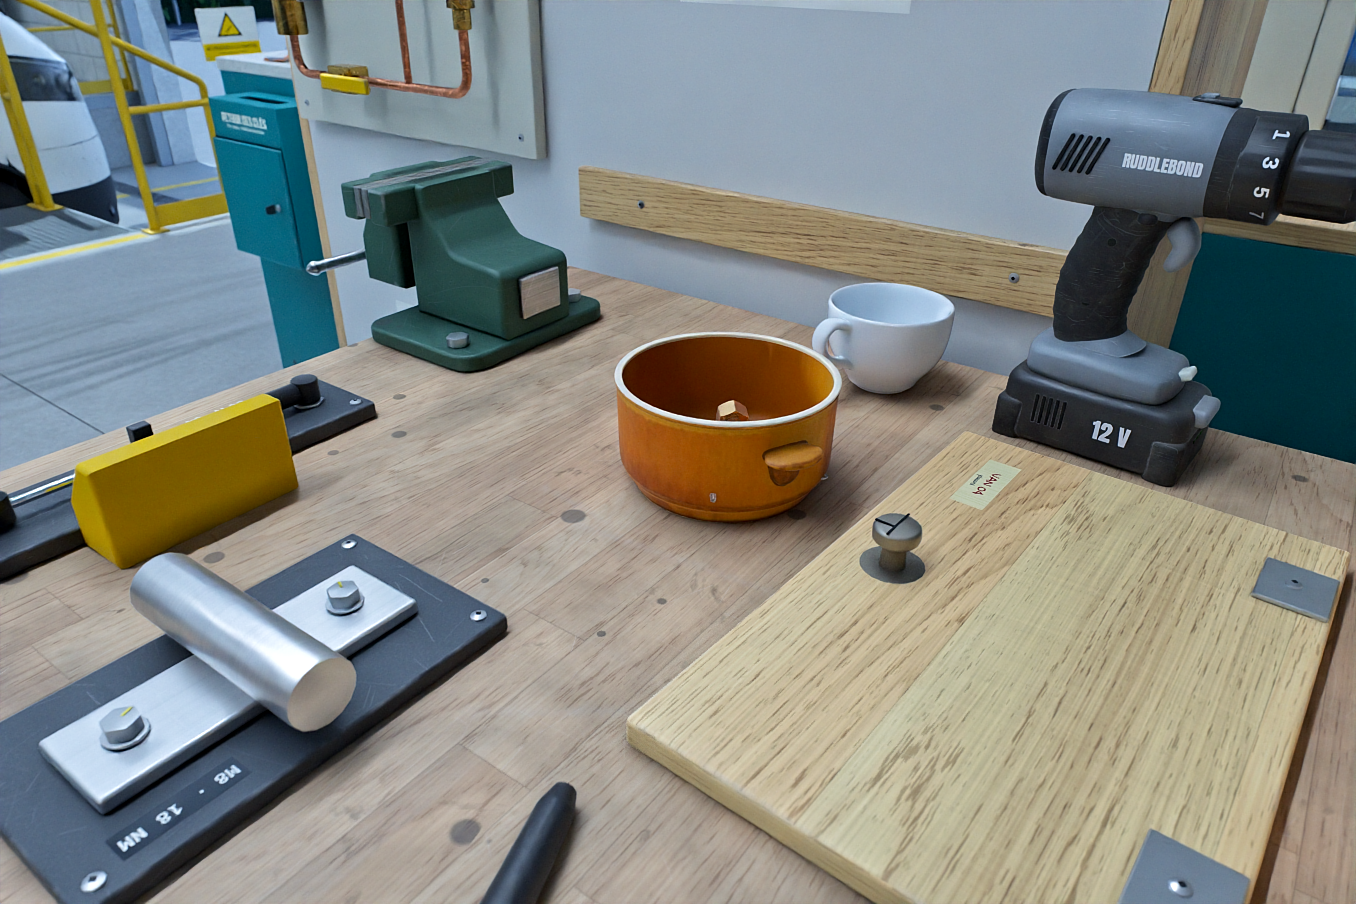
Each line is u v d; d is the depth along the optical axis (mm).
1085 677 408
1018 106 668
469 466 595
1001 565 481
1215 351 1256
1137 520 520
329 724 386
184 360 2970
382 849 345
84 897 316
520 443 623
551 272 756
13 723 385
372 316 1248
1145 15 601
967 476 561
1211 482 587
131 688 403
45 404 2683
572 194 952
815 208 784
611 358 751
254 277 3697
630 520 542
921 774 360
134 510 490
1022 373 622
